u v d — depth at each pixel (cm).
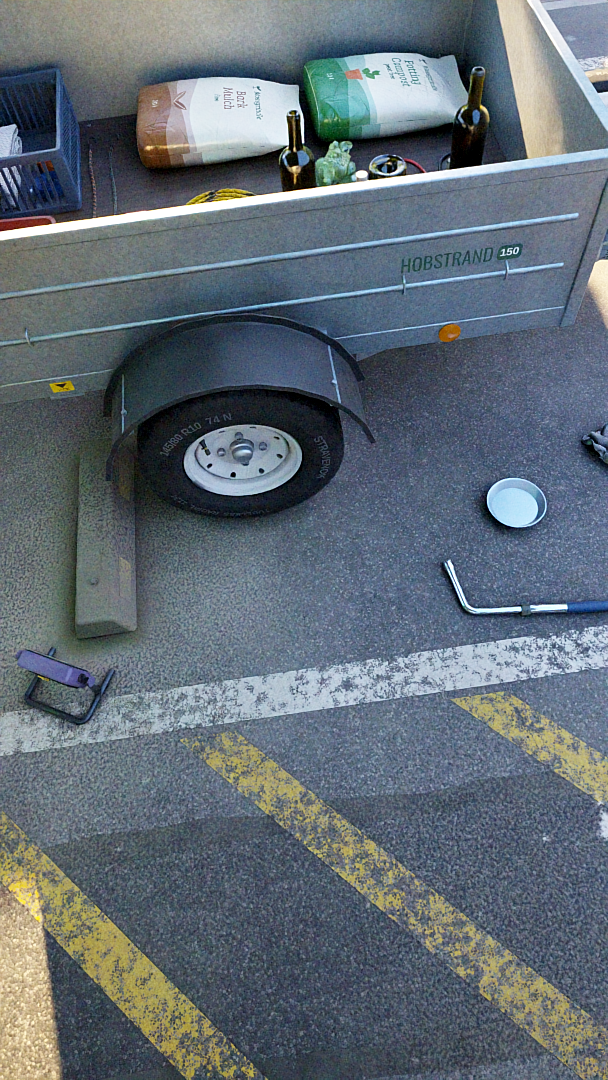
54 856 147.6
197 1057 128.9
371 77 190.0
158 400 141.3
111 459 150.9
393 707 158.9
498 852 142.8
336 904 140.0
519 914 137.2
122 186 192.8
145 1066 128.8
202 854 146.1
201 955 137.1
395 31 200.4
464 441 194.5
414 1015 130.1
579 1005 129.3
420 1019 129.7
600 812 145.4
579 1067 124.7
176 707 162.0
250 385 136.8
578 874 140.0
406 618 169.5
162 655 168.6
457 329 162.7
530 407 198.9
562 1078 124.1
